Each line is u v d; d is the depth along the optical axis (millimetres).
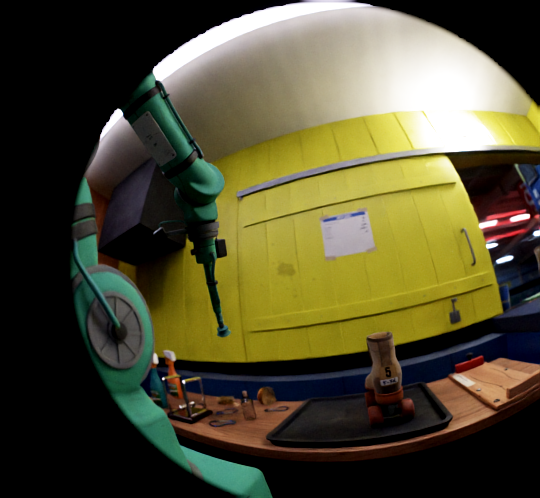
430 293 893
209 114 1034
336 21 608
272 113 1163
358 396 706
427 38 669
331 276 1005
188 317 1121
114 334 116
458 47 678
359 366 940
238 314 1066
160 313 1173
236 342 1028
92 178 1003
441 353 783
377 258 987
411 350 1061
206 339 1062
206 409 566
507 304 908
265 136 1336
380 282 956
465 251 914
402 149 1153
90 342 91
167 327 1134
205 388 855
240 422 529
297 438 418
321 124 1320
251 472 162
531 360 481
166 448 107
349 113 1252
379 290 948
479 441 550
